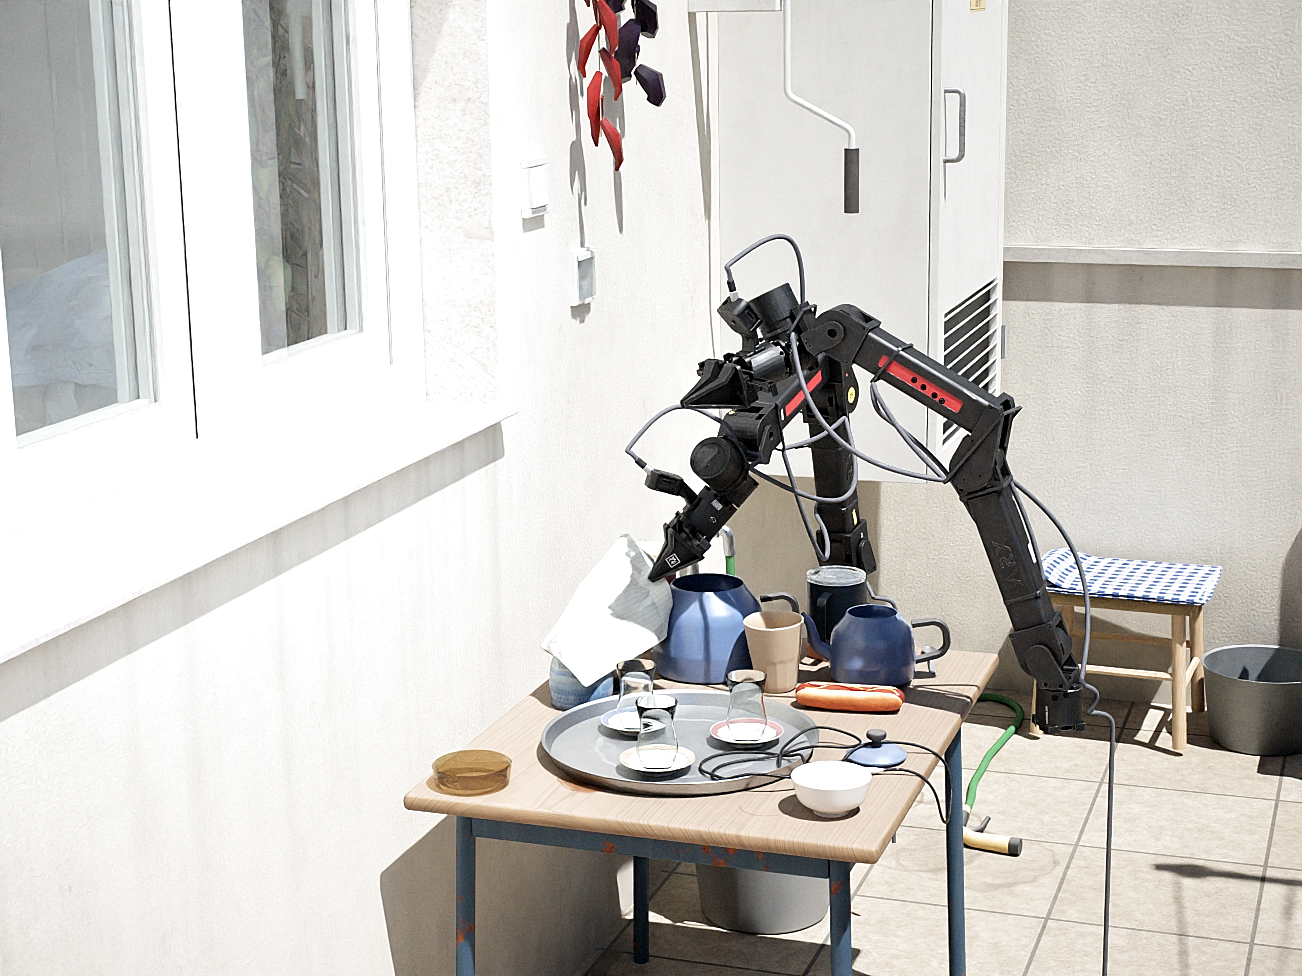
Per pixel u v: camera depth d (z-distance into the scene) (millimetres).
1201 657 4454
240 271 2547
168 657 2238
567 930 3404
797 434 3977
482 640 3015
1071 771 4285
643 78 3315
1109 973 3413
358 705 2661
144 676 2196
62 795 2071
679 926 3609
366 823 2701
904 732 2864
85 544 2278
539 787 2689
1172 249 4457
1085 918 3614
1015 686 4773
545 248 3151
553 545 3250
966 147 4014
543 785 2696
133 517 2362
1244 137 4366
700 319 3866
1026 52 4471
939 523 4749
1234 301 4440
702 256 3856
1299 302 4399
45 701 2036
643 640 3022
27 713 2010
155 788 2228
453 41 2928
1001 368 4629
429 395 3055
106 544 2286
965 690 3029
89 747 2110
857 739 2792
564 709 2967
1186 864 3827
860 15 3773
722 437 3013
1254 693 4308
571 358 3276
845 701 2934
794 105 3846
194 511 2424
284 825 2498
